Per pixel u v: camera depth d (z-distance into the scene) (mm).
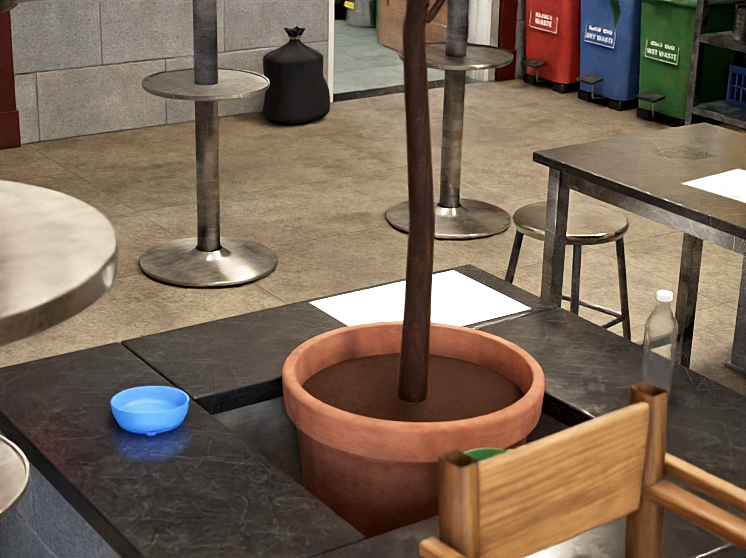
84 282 1900
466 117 6848
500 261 4964
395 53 8200
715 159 3498
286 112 6546
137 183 5719
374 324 2934
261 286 4684
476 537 1751
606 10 6941
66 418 2746
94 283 1927
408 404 2717
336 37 8595
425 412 2687
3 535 3001
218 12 6559
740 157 3521
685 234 3884
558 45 7285
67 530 2660
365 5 8850
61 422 2730
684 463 1959
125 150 6165
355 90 7316
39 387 2872
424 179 2593
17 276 1906
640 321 4479
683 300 3935
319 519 2415
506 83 7549
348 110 6921
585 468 1861
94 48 6269
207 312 4463
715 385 2959
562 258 3599
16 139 6152
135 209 5407
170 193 5606
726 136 3707
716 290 4750
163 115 6560
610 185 3317
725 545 2368
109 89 6368
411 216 2628
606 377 2984
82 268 1940
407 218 5293
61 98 6252
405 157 6168
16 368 2955
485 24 7470
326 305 3323
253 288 4665
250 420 2957
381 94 7248
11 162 5953
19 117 6170
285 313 3272
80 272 1926
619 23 6887
